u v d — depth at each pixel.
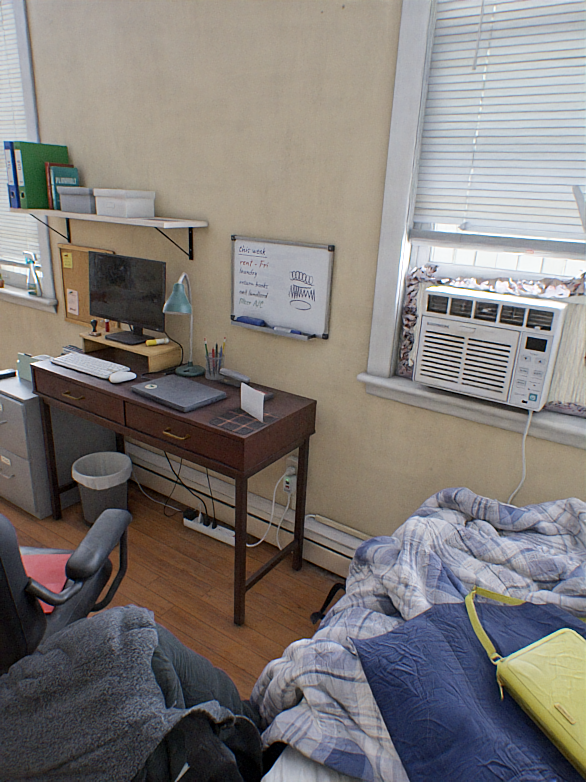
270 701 1.057
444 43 1.643
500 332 1.628
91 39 2.405
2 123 2.956
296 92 1.927
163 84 2.247
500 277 1.736
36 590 1.165
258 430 1.828
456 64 1.643
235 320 2.292
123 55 2.326
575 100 1.500
